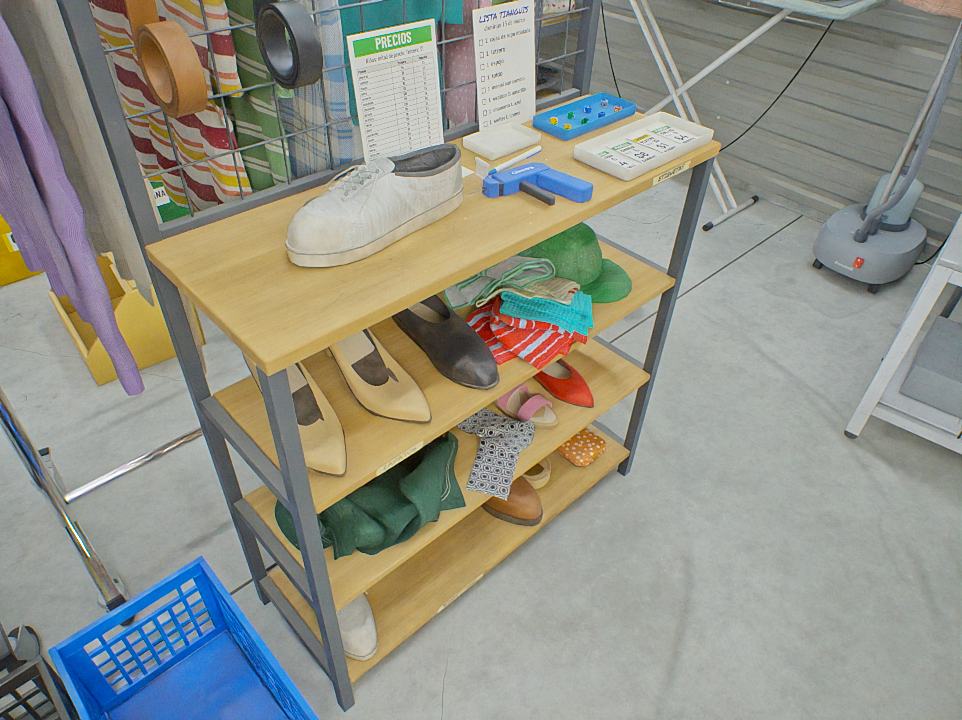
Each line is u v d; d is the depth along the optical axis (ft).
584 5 4.134
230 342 7.026
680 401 6.582
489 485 4.222
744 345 7.269
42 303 7.418
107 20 3.770
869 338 7.434
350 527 3.729
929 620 4.931
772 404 6.593
